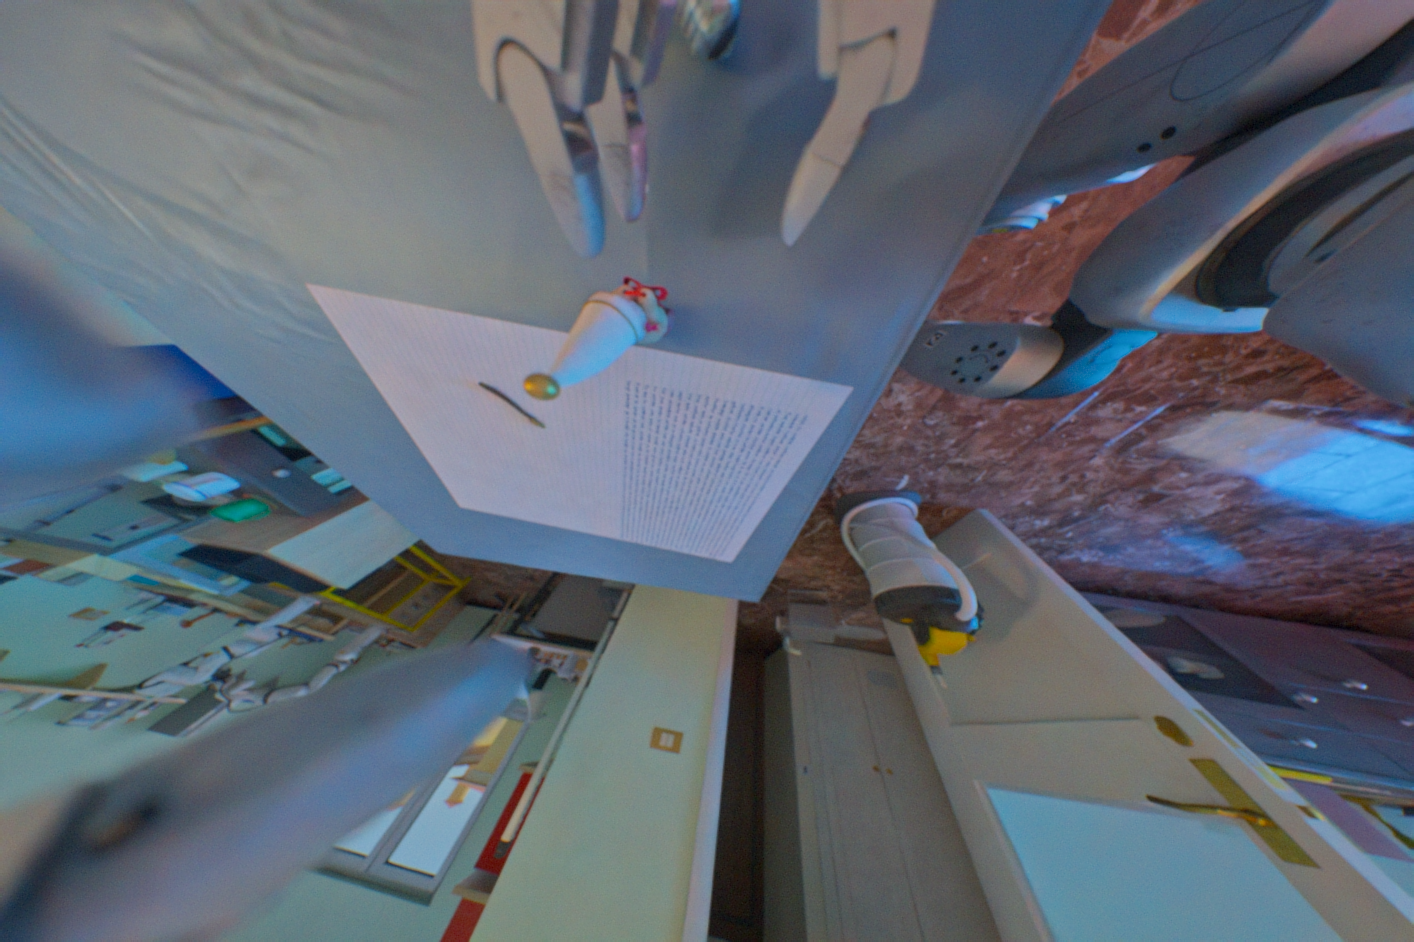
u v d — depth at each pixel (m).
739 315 0.214
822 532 1.546
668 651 1.379
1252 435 0.863
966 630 0.730
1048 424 0.935
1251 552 1.185
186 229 0.232
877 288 0.189
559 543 0.545
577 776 1.004
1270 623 1.287
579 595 2.318
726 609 1.573
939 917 1.584
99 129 0.193
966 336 0.337
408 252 0.219
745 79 0.139
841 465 1.194
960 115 0.137
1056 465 1.038
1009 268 0.683
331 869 2.132
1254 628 1.260
